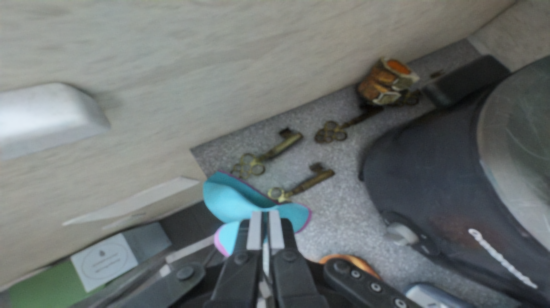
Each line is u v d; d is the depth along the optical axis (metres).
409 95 0.370
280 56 0.194
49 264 0.950
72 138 0.131
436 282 0.303
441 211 0.194
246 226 0.106
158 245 0.979
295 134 0.323
